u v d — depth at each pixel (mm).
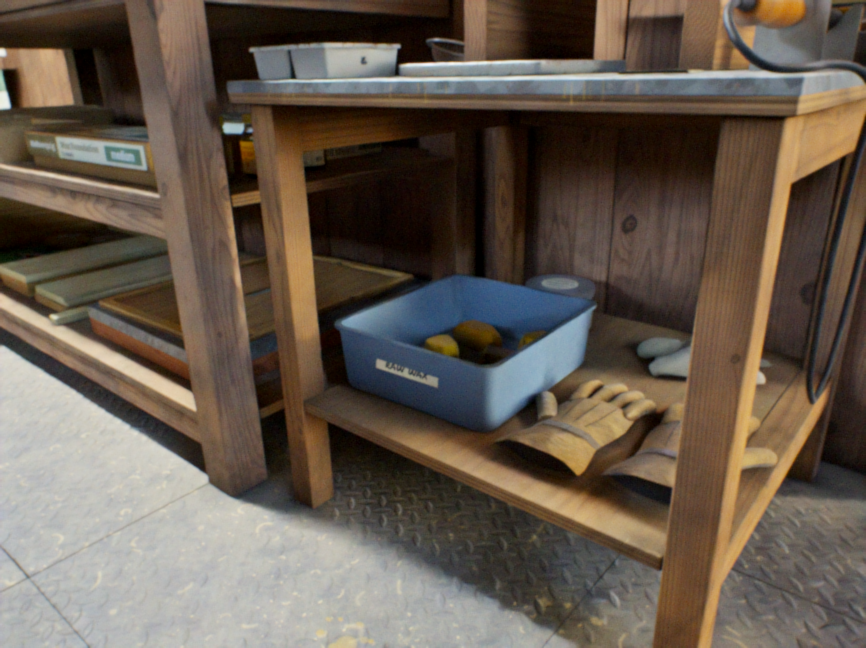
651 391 950
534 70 645
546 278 1216
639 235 1199
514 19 914
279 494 1056
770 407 899
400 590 855
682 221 1141
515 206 1263
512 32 917
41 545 952
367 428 869
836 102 517
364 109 932
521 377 873
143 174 1020
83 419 1301
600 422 825
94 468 1137
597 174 1216
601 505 706
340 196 1682
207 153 884
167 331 1195
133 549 940
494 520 984
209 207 904
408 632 791
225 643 781
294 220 865
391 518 993
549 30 985
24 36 1458
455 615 814
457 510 1008
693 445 570
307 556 919
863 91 596
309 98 722
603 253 1255
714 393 544
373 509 1015
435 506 1018
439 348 1023
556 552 916
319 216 1757
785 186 490
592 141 1203
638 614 810
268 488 1072
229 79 1833
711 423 554
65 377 1485
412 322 1090
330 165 1197
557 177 1271
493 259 1427
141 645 781
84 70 2197
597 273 1276
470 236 1384
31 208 2123
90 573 896
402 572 886
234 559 916
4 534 977
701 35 708
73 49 2158
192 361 996
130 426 1271
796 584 851
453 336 1130
